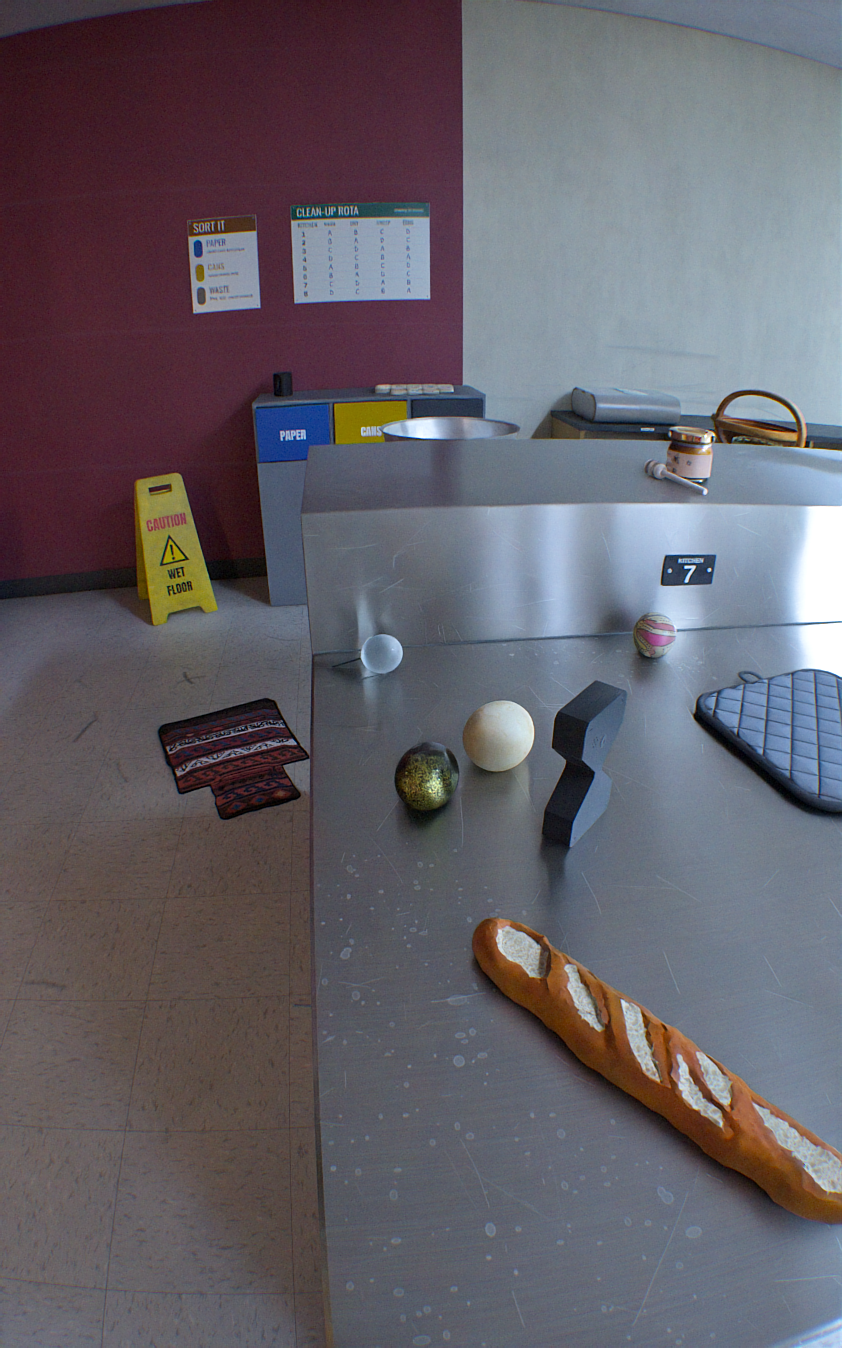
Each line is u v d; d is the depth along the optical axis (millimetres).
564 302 2990
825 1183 232
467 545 686
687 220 2835
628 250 2891
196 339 2874
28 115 2239
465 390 2926
